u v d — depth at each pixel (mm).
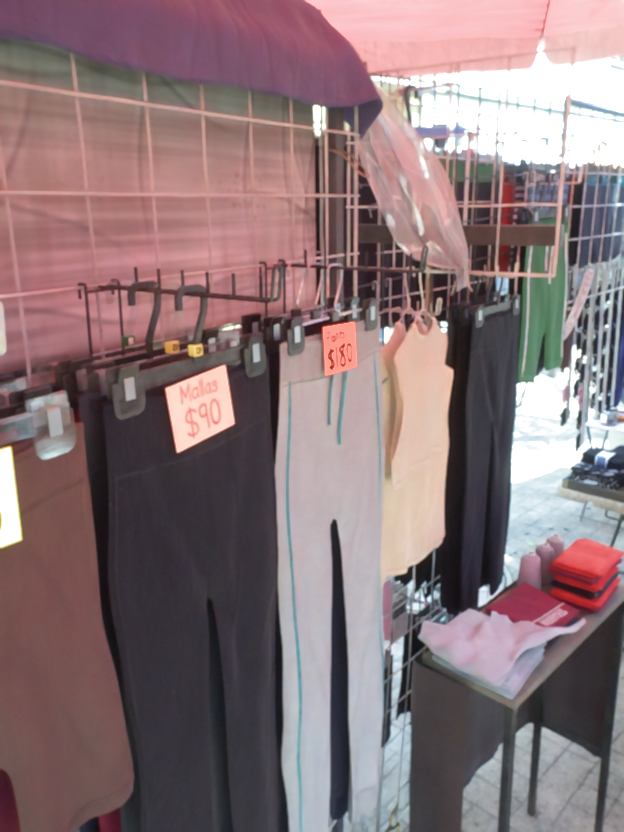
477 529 1880
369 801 1391
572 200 2416
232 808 957
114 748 689
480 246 1929
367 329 1141
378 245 1523
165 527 766
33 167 800
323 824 1244
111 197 894
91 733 668
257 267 1158
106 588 766
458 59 2314
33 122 793
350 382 1123
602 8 2232
